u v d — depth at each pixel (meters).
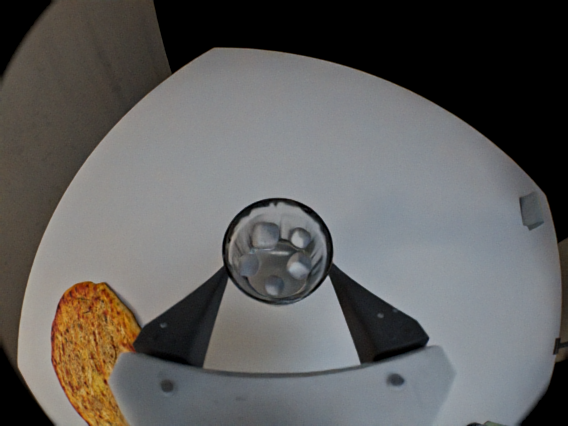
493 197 0.324
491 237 0.276
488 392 0.131
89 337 0.163
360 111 0.396
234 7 0.531
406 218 0.285
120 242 0.244
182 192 0.287
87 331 0.166
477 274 0.243
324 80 0.451
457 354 0.185
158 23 0.607
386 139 0.361
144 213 0.268
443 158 0.357
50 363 0.111
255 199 0.287
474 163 0.367
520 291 0.219
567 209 0.384
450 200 0.307
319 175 0.311
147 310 0.208
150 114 0.377
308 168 0.315
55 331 0.144
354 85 0.452
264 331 0.212
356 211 0.286
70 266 0.213
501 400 0.107
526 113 0.347
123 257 0.235
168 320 0.073
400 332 0.066
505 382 0.128
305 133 0.351
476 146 0.405
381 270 0.249
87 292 0.192
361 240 0.267
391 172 0.324
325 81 0.448
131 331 0.182
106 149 0.330
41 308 0.158
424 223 0.283
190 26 0.632
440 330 0.207
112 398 0.125
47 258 0.207
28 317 0.133
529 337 0.161
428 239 0.271
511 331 0.182
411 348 0.061
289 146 0.334
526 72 0.229
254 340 0.206
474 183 0.335
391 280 0.243
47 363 0.107
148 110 0.386
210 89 0.416
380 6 0.390
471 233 0.279
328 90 0.427
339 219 0.279
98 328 0.173
